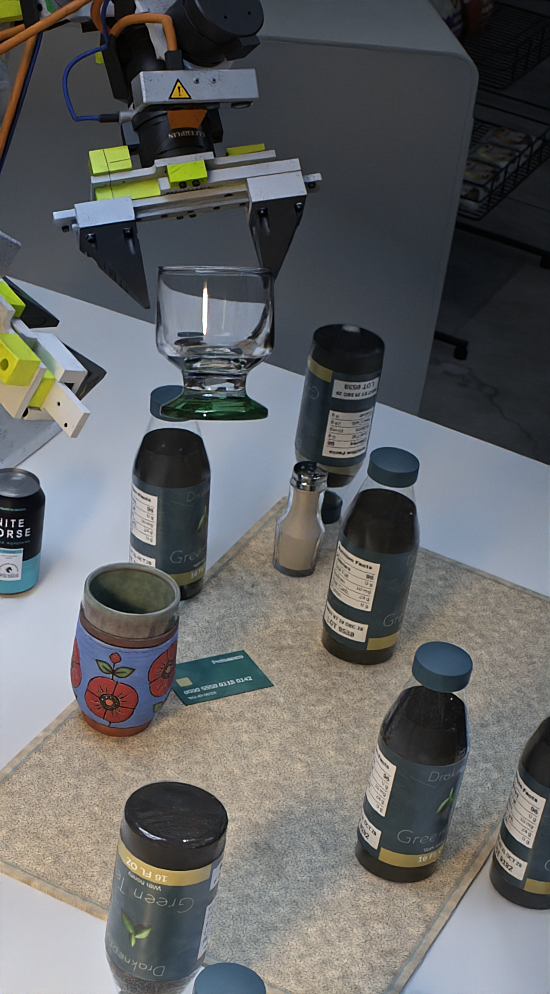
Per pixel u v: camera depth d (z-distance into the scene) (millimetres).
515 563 1909
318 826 1586
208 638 1770
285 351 3230
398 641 1787
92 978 1449
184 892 1299
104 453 2008
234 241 3101
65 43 2880
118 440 2030
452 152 3009
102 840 1557
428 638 1794
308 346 3225
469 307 4199
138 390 2114
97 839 1558
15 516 1746
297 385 2149
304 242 3105
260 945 1480
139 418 2068
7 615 1783
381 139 2993
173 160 1466
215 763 1638
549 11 5976
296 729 1679
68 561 1855
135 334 2213
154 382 2130
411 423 2105
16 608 1792
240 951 1473
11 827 1562
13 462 1967
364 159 3015
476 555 1914
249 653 1757
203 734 1666
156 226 3080
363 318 3195
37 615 1786
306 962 1469
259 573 1854
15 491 1750
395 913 1515
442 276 3149
